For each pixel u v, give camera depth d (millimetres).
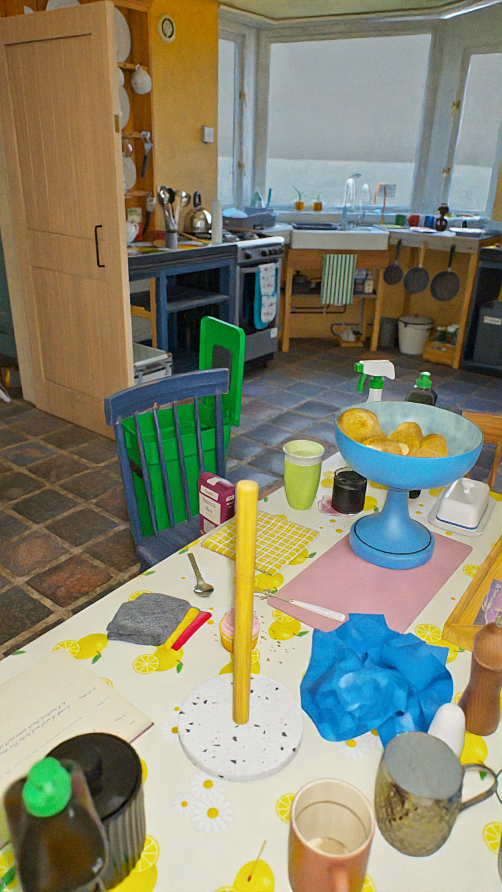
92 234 2991
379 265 4832
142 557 1673
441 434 1165
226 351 2349
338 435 1060
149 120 3670
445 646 950
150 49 3514
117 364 3172
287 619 995
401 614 1007
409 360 4946
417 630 980
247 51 4497
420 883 637
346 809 641
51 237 3174
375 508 1320
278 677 883
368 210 5174
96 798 582
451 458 973
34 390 3737
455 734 741
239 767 733
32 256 3324
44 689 839
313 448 1287
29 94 2951
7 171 3223
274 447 3395
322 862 568
